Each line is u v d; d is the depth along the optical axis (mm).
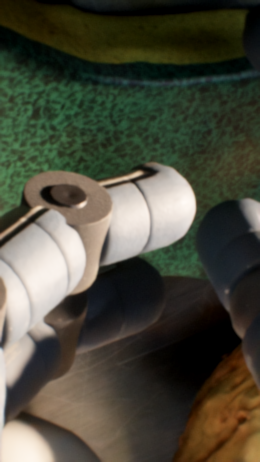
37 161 192
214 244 193
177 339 310
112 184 173
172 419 348
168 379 326
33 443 262
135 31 200
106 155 199
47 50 175
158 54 194
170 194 177
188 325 306
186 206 179
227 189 222
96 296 184
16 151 187
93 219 163
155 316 195
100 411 323
